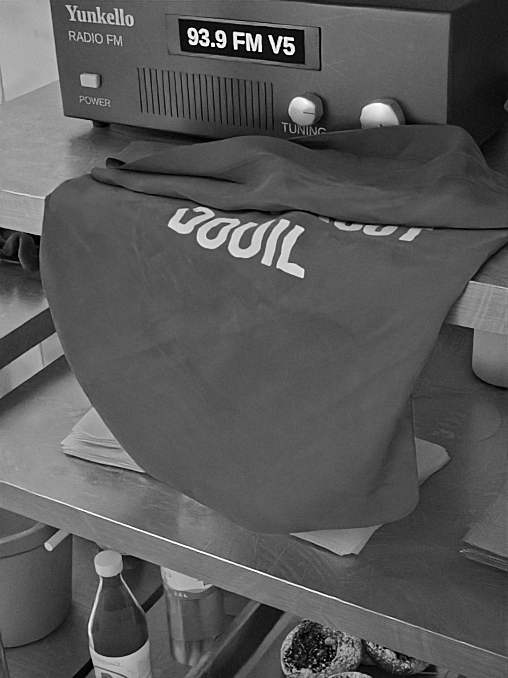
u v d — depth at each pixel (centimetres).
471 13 93.2
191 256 91.1
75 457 124.2
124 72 109.1
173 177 99.8
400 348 84.0
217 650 156.5
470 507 113.4
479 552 105.3
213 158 97.4
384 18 93.0
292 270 87.0
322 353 88.3
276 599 106.6
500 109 104.9
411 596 102.2
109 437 121.0
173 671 166.3
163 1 103.2
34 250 150.8
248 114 103.9
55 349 195.6
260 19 98.9
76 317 99.9
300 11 96.6
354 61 96.1
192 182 98.3
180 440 97.9
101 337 99.6
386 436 86.7
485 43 97.7
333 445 89.3
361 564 106.4
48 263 99.0
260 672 161.2
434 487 116.6
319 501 92.0
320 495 91.6
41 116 120.4
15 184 102.4
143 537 112.7
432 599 101.7
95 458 123.1
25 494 119.7
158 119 109.4
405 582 103.9
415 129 94.8
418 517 112.3
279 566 106.7
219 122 105.8
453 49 91.4
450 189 89.9
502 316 80.9
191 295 93.4
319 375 89.1
